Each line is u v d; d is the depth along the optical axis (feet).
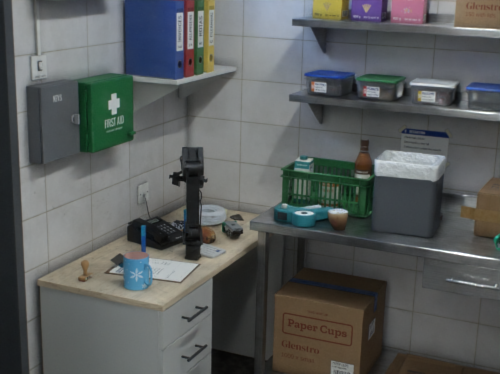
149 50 11.826
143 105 12.274
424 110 11.570
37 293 10.953
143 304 10.228
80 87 10.857
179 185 13.003
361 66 12.629
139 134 12.716
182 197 14.232
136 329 10.375
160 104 13.162
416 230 11.238
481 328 12.816
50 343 10.994
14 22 9.868
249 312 14.267
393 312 13.338
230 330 14.504
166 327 10.296
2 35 9.765
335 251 13.499
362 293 12.329
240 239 12.566
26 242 10.609
